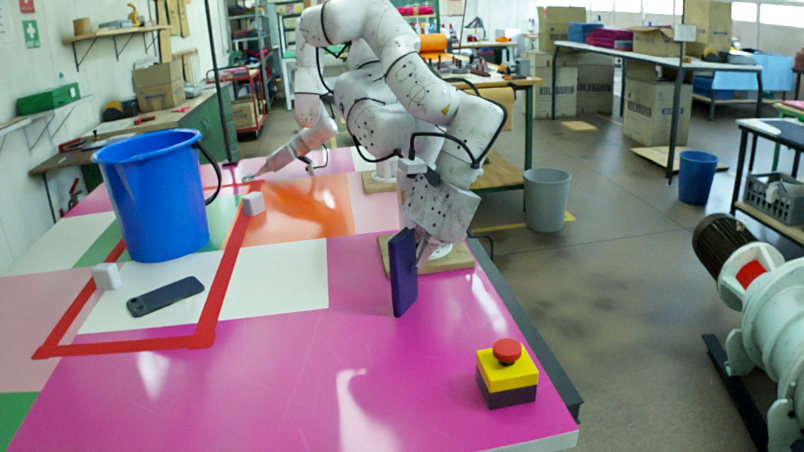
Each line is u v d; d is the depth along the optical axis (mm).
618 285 2482
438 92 796
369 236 1204
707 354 1913
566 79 5944
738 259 1708
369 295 958
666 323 2147
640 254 2765
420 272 1016
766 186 2457
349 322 879
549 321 2251
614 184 3842
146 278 1069
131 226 1096
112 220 1428
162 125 2543
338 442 626
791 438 1267
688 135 5196
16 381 732
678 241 2877
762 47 6867
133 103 2873
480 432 627
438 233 822
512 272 2686
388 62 841
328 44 953
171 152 1066
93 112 2745
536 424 630
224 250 1180
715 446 1471
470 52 7839
